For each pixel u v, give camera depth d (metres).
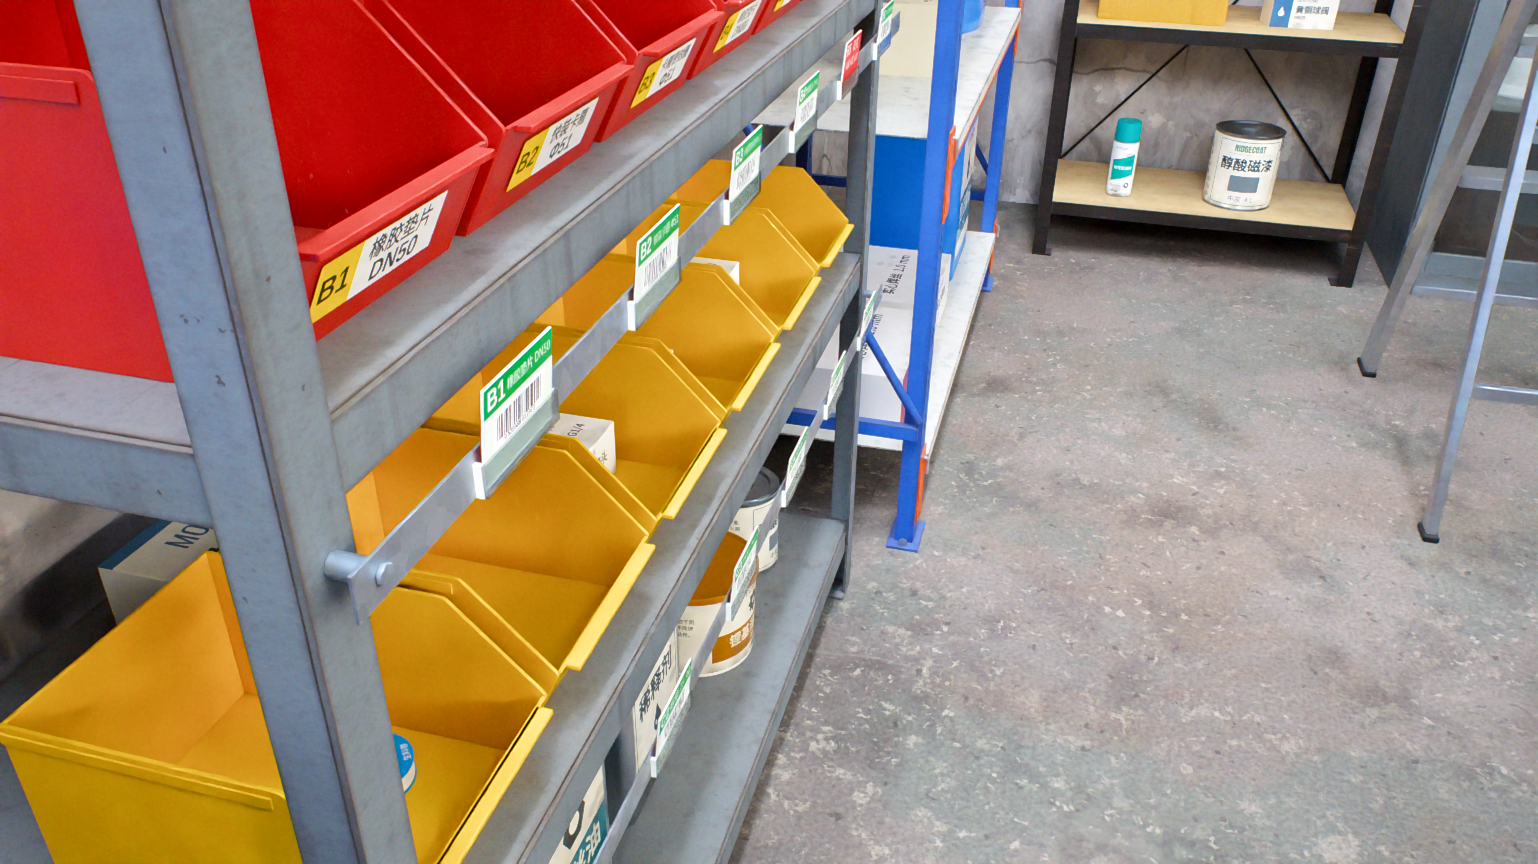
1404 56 2.705
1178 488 2.144
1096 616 1.819
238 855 0.633
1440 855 1.428
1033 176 3.479
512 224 0.648
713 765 1.377
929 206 1.689
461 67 0.766
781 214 1.561
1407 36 2.684
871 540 1.987
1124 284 2.983
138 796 0.632
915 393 1.839
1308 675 1.708
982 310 2.828
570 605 0.925
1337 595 1.874
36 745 0.631
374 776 0.519
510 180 0.648
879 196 2.521
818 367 1.977
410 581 0.764
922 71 2.016
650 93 0.838
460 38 0.756
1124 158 3.062
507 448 0.543
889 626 1.791
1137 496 2.119
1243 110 3.241
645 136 0.802
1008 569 1.922
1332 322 2.797
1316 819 1.474
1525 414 2.410
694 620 1.459
